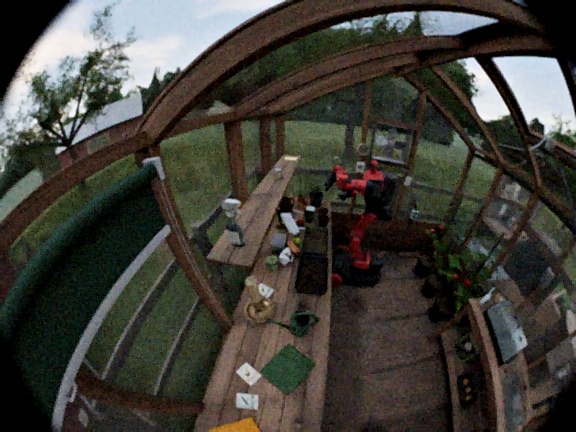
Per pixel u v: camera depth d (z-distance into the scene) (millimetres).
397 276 2251
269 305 1102
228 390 653
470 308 974
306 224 1855
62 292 122
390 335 1583
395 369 1264
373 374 1261
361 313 1841
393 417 853
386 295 2015
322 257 1420
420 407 857
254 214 995
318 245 1545
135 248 335
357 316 1814
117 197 245
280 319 1041
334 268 2132
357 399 1077
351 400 1077
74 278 157
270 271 1358
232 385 680
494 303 905
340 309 1899
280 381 711
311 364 789
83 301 169
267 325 1003
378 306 1898
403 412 868
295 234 1671
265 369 764
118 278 276
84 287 179
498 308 810
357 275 2090
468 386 710
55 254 107
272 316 1056
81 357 113
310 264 1372
